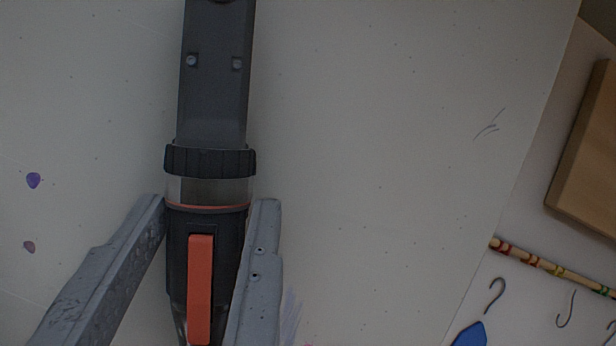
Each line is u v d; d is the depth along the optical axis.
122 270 0.103
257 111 0.159
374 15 0.164
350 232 0.173
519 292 0.315
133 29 0.146
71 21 0.141
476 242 0.186
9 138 0.141
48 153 0.145
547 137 0.303
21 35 0.137
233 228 0.131
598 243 0.328
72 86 0.144
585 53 0.302
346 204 0.171
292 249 0.168
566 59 0.299
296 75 0.160
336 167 0.168
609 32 0.382
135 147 0.151
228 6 0.127
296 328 0.173
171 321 0.162
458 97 0.175
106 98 0.147
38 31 0.138
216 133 0.126
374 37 0.165
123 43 0.146
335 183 0.169
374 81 0.167
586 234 0.324
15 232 0.145
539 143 0.302
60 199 0.147
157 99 0.151
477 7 0.172
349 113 0.166
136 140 0.151
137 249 0.114
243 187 0.131
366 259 0.176
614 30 0.374
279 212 0.135
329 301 0.175
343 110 0.166
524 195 0.305
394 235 0.177
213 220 0.125
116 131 0.149
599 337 0.345
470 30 0.173
